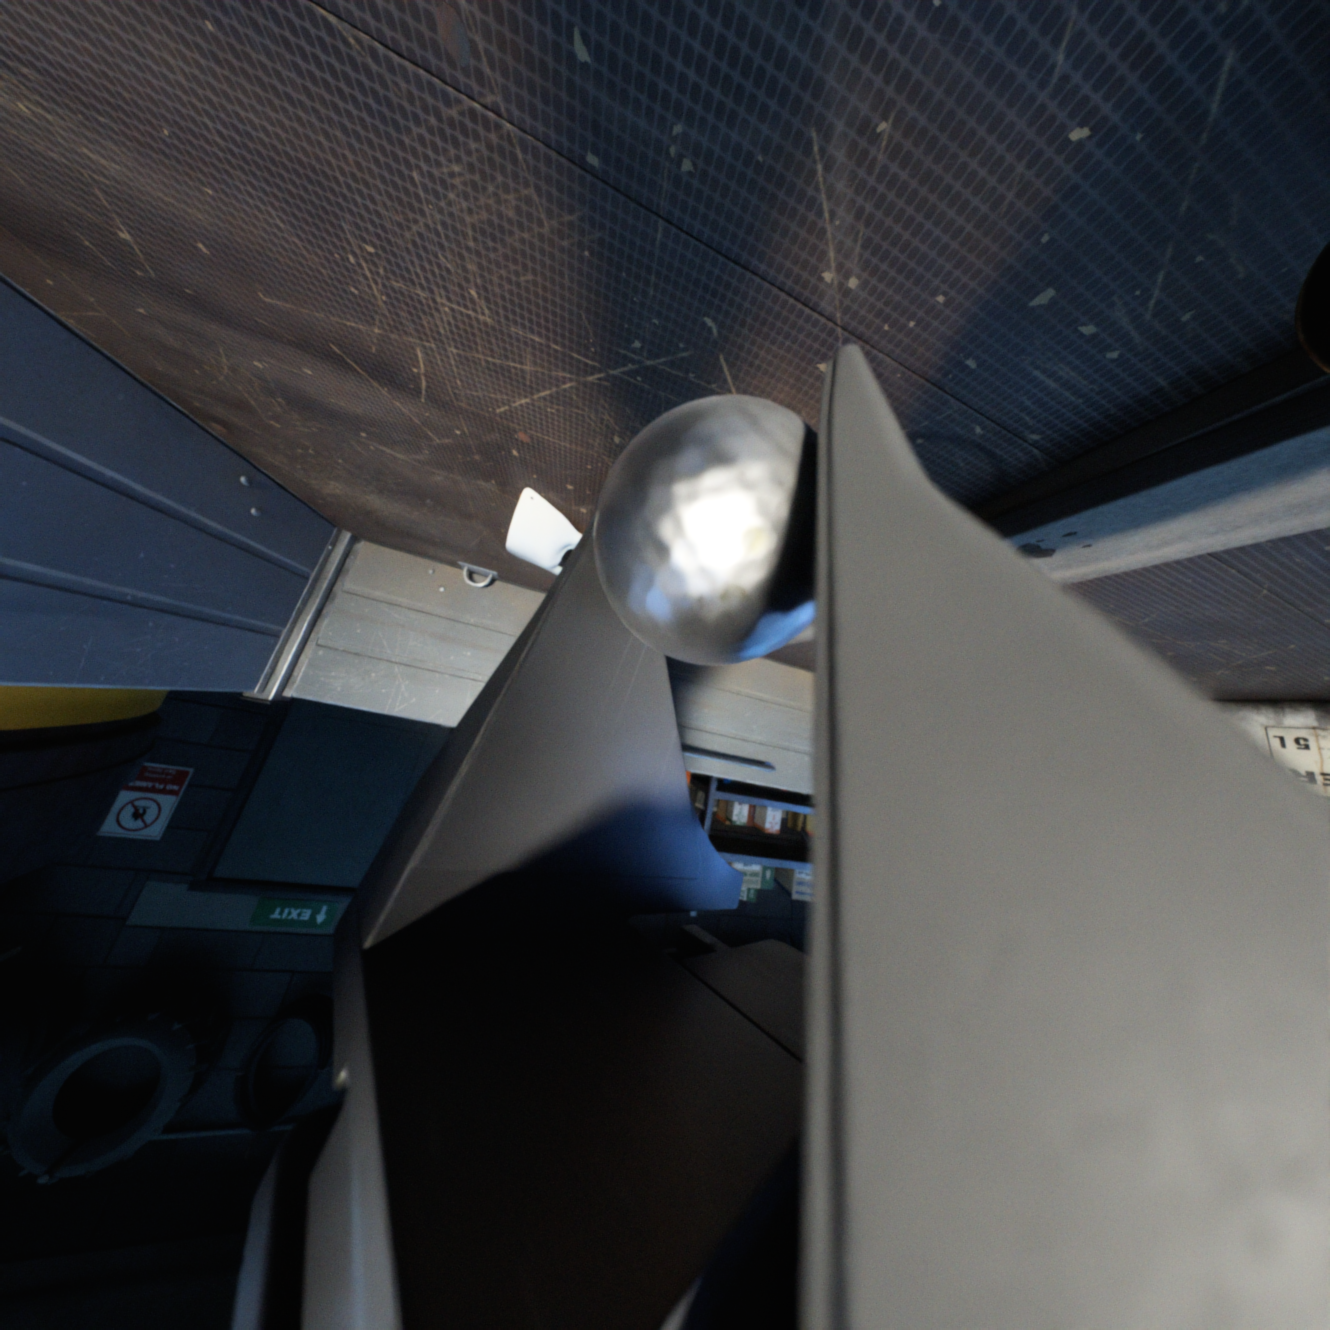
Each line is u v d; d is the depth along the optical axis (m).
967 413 0.190
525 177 0.139
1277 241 0.116
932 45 0.097
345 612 0.596
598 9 0.103
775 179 0.126
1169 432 0.167
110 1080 1.349
